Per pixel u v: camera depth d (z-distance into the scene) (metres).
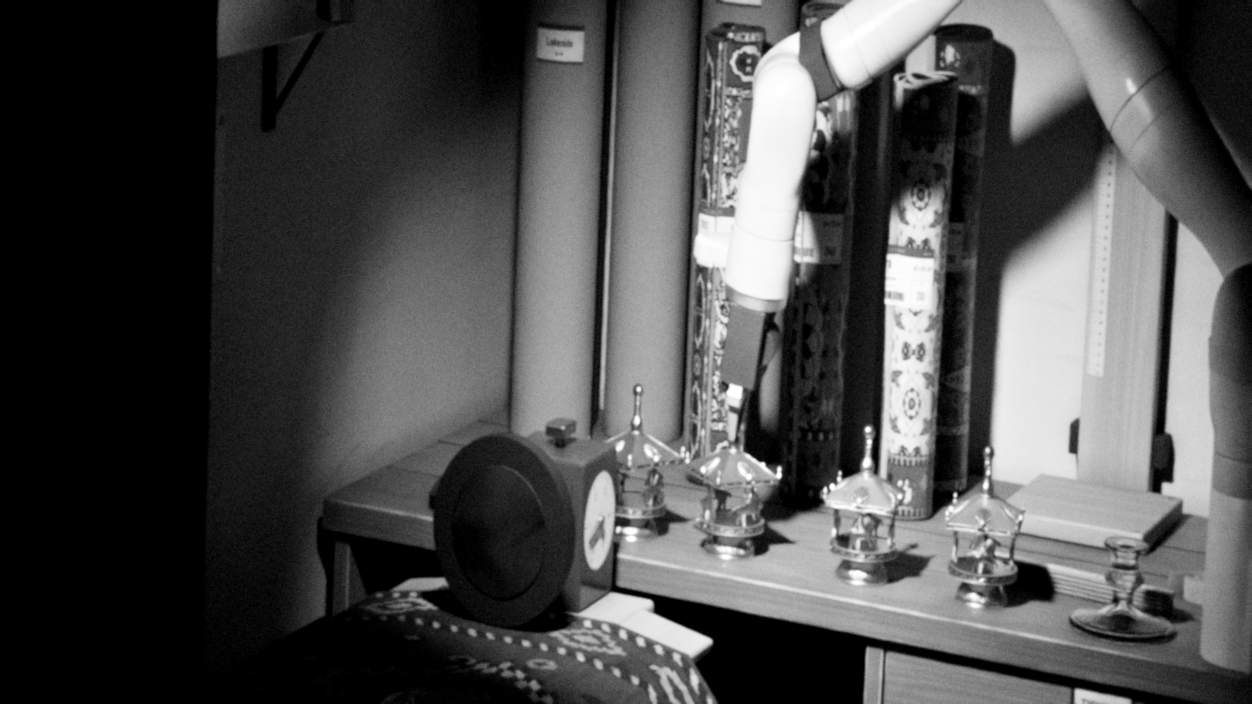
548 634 4.016
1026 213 4.621
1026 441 4.656
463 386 4.764
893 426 4.449
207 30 1.880
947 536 4.409
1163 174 4.013
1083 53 4.082
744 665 4.819
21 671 1.769
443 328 4.693
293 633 4.127
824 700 4.781
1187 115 4.006
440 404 4.705
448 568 4.040
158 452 1.874
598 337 4.773
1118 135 4.037
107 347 1.818
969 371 4.567
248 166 4.180
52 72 1.758
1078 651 4.044
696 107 4.776
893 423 4.449
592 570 4.129
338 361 4.431
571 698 3.852
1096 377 4.568
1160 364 4.577
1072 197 4.596
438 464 4.554
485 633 4.005
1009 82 4.610
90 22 1.775
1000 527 4.113
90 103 1.782
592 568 4.127
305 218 4.318
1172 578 4.240
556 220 4.580
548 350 4.603
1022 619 4.113
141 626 1.875
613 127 4.824
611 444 4.159
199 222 1.891
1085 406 4.578
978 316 4.661
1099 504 4.487
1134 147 4.021
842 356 4.494
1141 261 4.529
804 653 4.784
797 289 4.468
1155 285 4.526
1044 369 4.636
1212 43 4.506
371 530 4.364
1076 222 4.598
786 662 4.796
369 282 4.487
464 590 4.036
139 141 1.828
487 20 4.728
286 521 4.346
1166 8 4.481
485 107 4.747
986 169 4.635
